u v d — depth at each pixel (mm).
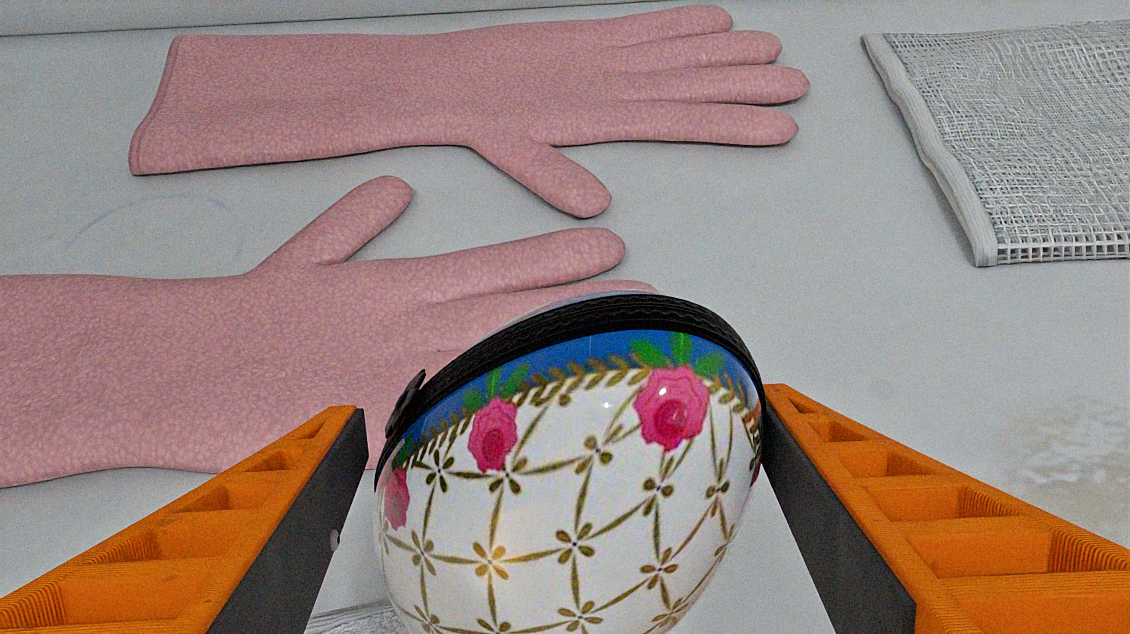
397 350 328
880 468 107
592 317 109
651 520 105
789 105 433
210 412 304
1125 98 419
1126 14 476
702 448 104
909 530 86
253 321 337
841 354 330
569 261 351
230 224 388
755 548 280
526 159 394
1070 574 77
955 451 301
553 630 114
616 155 412
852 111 428
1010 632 75
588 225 381
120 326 332
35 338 331
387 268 352
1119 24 461
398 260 356
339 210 374
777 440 117
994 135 404
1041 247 355
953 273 355
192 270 370
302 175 409
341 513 117
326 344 331
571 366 107
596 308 110
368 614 258
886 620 79
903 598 76
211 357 324
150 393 310
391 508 125
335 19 499
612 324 107
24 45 490
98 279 352
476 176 405
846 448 107
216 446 297
